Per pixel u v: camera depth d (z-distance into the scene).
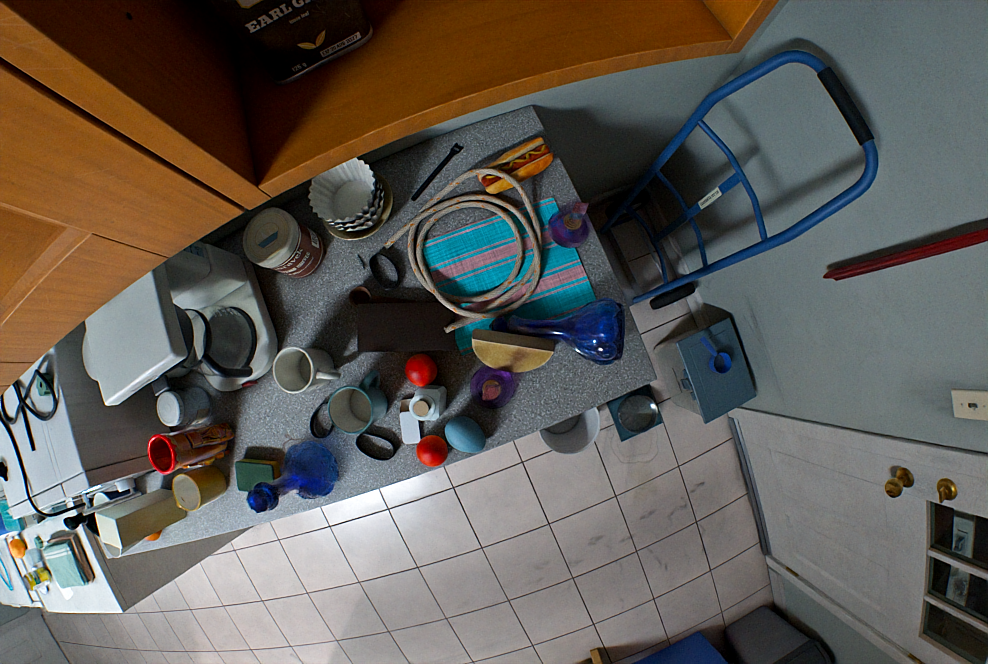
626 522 1.582
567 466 1.598
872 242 0.646
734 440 1.603
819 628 1.146
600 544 1.573
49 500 0.425
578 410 0.714
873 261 0.628
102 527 0.485
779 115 0.756
